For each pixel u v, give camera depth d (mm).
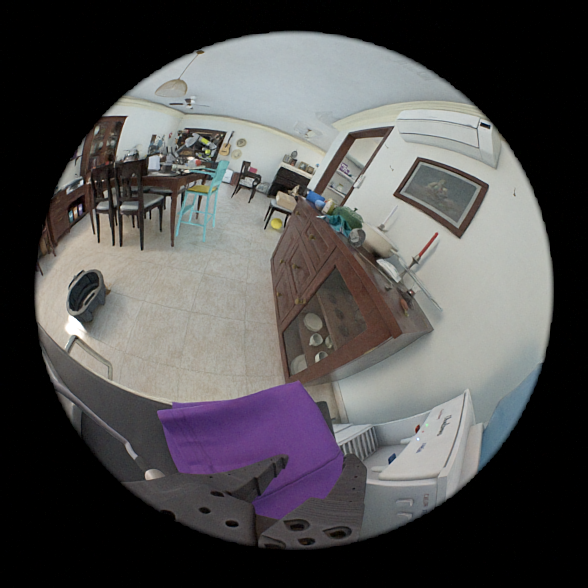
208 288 1128
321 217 718
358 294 466
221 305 1088
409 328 331
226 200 2692
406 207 686
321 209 921
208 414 76
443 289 478
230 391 706
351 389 849
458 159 238
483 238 258
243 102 1265
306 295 772
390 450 199
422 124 261
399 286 572
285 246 1228
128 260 808
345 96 627
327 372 513
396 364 631
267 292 1414
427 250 572
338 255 593
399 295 477
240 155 3422
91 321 336
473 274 328
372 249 664
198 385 635
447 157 306
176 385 561
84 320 266
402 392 534
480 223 258
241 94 916
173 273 1031
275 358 999
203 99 866
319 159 3961
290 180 4202
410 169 586
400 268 730
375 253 670
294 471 63
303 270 856
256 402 104
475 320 298
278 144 3388
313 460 74
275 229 2553
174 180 742
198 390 615
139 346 552
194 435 60
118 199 507
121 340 479
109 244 710
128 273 754
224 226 1900
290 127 2505
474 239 308
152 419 52
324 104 980
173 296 911
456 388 282
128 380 377
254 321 1135
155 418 54
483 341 235
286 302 991
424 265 588
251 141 3134
